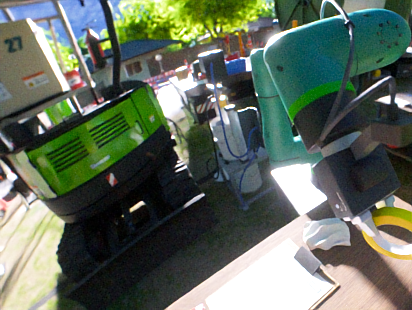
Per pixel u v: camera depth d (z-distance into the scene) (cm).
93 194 95.5
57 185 71.3
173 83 253.7
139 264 117.6
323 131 24.6
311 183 104.2
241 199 179.0
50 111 94.1
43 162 59.4
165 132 161.9
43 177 62.3
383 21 25.4
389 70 486.1
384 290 54.5
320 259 60.7
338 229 66.0
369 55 27.7
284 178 107.4
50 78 60.3
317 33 23.8
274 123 72.3
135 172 125.9
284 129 76.4
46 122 284.4
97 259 102.4
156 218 136.9
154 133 143.3
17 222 116.3
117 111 99.2
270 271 55.8
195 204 148.5
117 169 109.2
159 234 128.9
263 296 50.2
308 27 23.8
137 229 127.3
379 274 58.1
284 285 53.2
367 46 26.4
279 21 385.0
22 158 48.7
